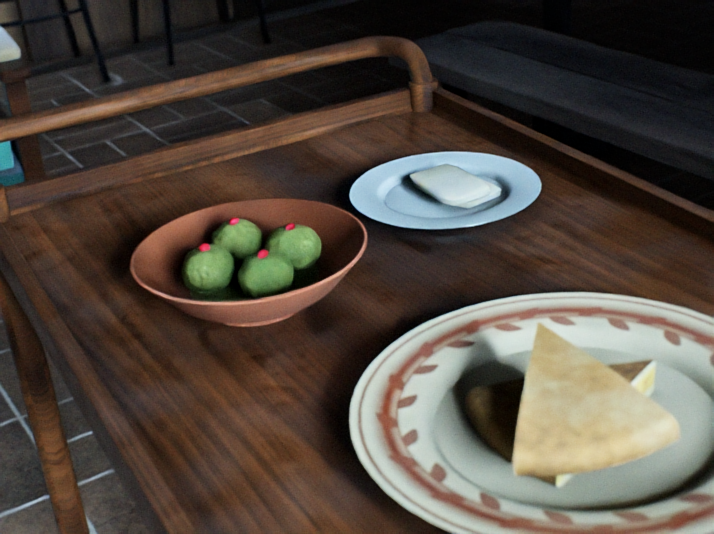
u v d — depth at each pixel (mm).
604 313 731
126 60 4202
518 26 2568
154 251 826
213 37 4394
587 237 873
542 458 574
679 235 863
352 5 4667
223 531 597
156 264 818
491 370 702
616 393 600
